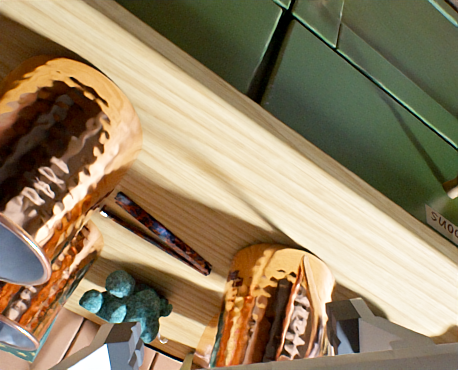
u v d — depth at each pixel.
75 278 0.336
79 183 0.201
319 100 0.310
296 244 0.300
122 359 0.142
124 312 0.382
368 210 0.254
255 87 0.308
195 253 0.346
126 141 0.232
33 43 0.227
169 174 0.280
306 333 0.264
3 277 0.217
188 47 0.253
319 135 0.285
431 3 0.717
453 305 0.303
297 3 0.380
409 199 0.309
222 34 0.282
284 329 0.259
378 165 0.309
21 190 0.176
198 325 0.469
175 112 0.236
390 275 0.297
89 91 0.215
